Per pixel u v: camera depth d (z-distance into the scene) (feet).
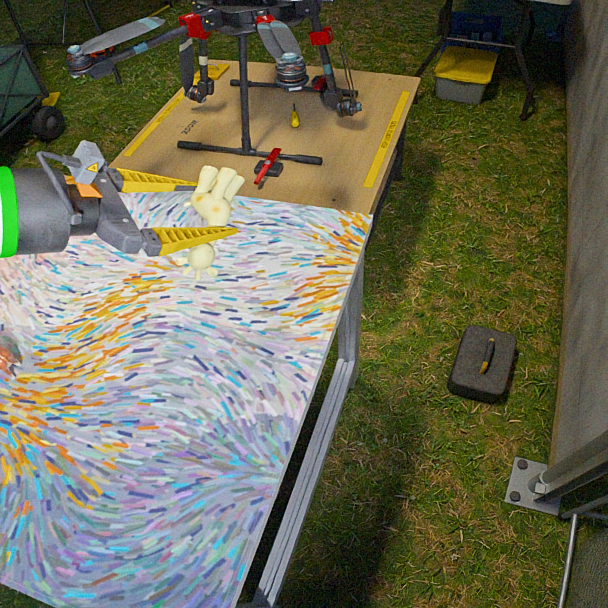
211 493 2.161
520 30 6.412
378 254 6.190
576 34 7.698
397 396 5.073
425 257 6.114
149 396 2.464
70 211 1.581
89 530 2.085
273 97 5.593
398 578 4.028
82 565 1.994
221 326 2.681
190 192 3.332
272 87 5.678
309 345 2.576
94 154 1.591
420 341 5.430
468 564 4.068
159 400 2.448
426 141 7.459
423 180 6.937
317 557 4.210
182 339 2.649
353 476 4.624
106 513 2.128
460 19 8.993
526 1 6.029
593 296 4.434
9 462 2.292
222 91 5.757
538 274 5.849
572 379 4.434
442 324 5.537
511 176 6.892
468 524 4.274
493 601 3.862
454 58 7.966
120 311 2.786
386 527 4.281
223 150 4.984
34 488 2.210
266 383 2.466
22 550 2.037
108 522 2.104
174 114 5.537
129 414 2.412
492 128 7.582
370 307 5.736
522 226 6.317
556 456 4.238
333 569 4.100
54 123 8.057
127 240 1.728
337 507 4.462
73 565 1.995
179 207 3.252
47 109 7.824
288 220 3.110
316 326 2.641
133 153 5.152
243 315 2.713
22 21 11.949
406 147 7.397
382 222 6.504
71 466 2.268
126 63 9.655
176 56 9.708
